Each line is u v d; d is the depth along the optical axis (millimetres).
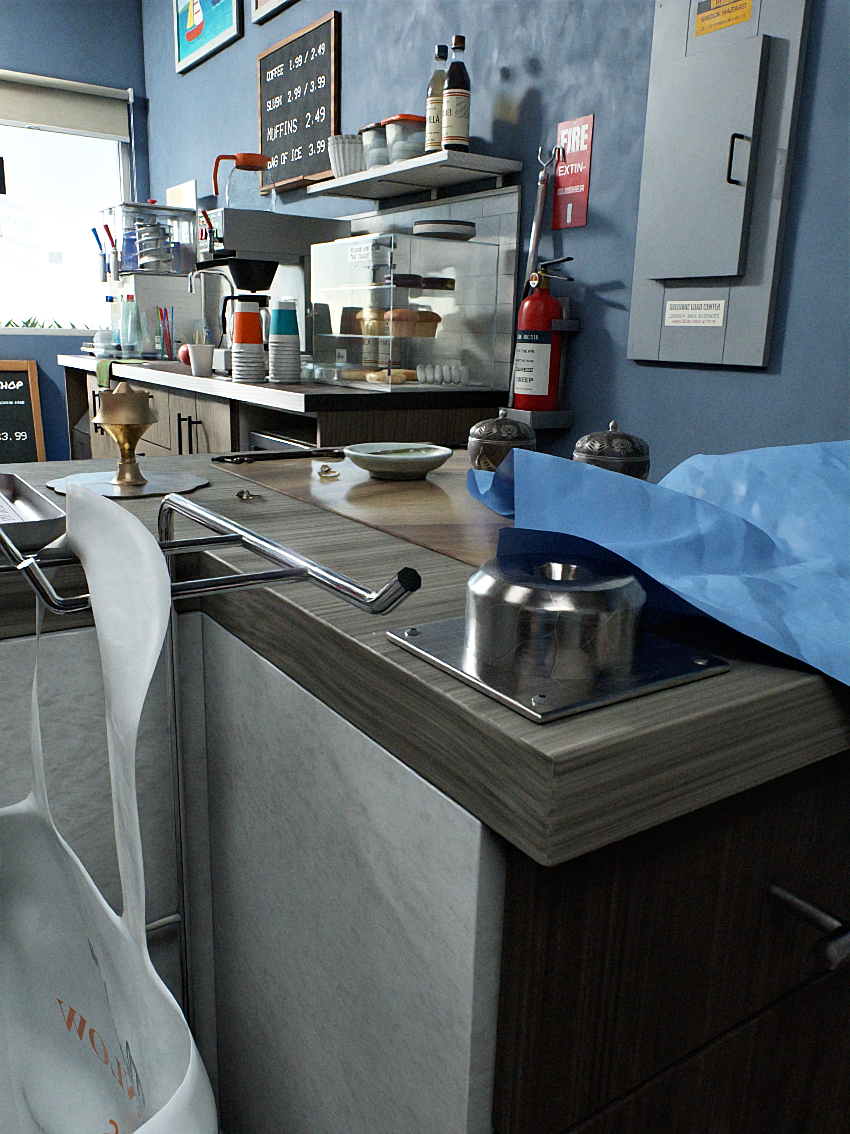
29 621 485
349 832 402
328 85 2984
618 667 335
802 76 1618
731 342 1787
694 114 1767
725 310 1790
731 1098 419
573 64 2080
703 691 332
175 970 581
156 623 294
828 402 1650
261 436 2446
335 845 416
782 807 386
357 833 395
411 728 345
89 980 439
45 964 463
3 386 4417
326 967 441
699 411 1895
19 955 474
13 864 434
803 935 422
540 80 2176
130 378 3276
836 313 1617
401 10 2620
